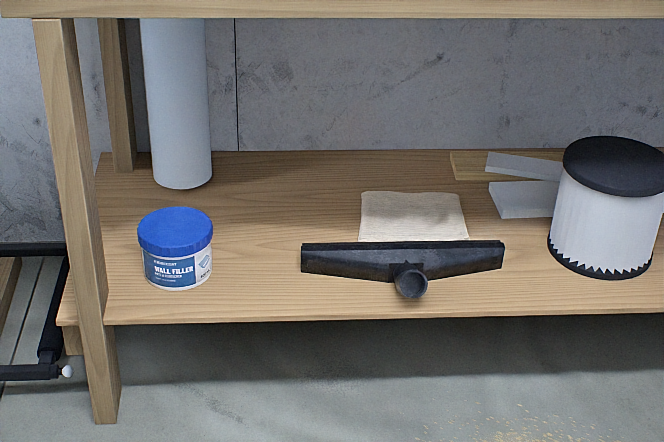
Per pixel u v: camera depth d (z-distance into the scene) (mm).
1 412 1661
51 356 1678
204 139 1811
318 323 1890
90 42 1846
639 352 1844
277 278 1630
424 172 1946
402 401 1713
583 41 1919
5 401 1684
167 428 1641
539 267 1679
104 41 1751
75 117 1319
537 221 1804
